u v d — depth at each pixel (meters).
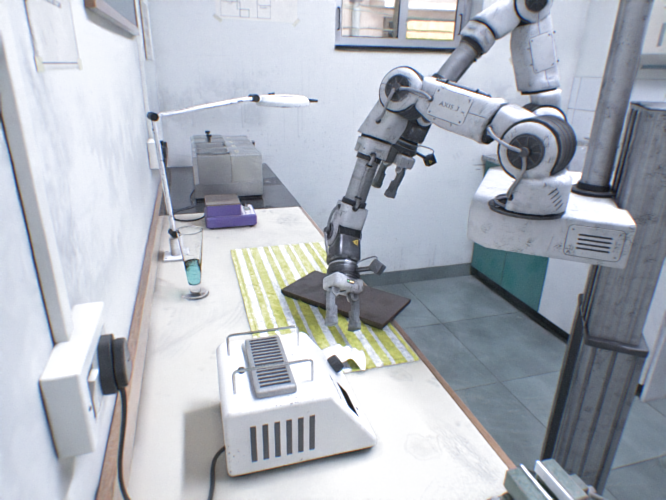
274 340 0.717
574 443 1.009
